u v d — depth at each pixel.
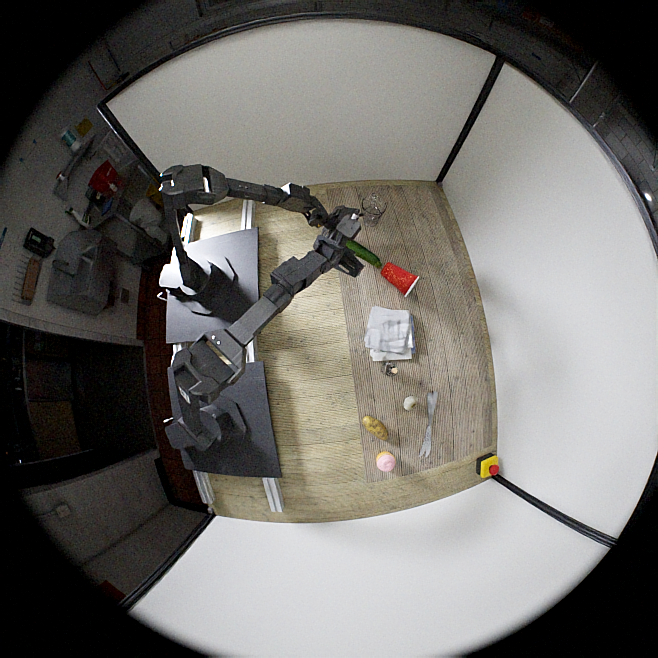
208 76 0.266
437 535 0.374
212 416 0.496
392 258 0.725
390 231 0.747
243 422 0.564
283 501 0.552
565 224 0.291
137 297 1.486
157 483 1.110
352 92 0.409
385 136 0.579
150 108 0.272
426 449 0.592
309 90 0.391
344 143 0.604
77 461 0.626
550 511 0.225
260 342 0.668
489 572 0.158
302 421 0.619
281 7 0.497
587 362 0.265
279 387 0.640
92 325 0.937
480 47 0.176
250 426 0.570
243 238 0.692
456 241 0.744
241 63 0.262
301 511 0.547
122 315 1.278
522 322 0.499
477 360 0.653
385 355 0.651
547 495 0.276
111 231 1.122
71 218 0.661
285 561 0.339
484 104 0.371
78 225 0.746
